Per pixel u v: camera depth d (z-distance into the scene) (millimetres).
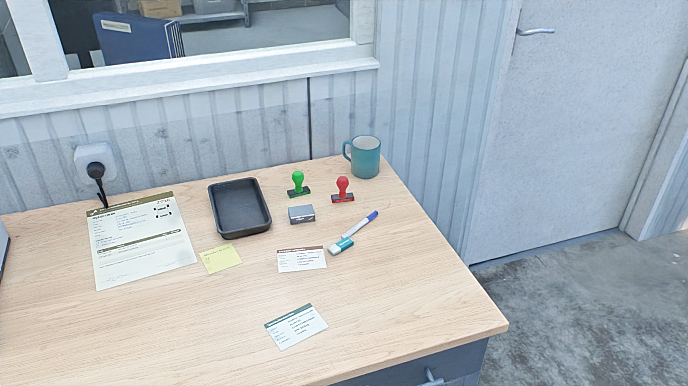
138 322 1041
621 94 1971
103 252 1200
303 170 1478
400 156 1642
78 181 1336
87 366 958
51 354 978
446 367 1111
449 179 1769
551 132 1961
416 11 1384
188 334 1018
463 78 1555
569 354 1892
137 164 1364
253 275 1147
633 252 2329
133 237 1242
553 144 2001
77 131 1264
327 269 1164
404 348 997
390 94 1501
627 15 1768
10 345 994
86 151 1261
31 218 1297
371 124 1538
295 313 1062
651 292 2137
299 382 936
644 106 2052
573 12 1687
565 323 2005
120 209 1327
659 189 2218
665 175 2176
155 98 1282
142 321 1043
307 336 1016
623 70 1905
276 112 1413
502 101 1797
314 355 983
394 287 1123
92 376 942
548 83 1821
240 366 962
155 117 1309
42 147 1258
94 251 1202
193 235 1252
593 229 2405
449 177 1764
